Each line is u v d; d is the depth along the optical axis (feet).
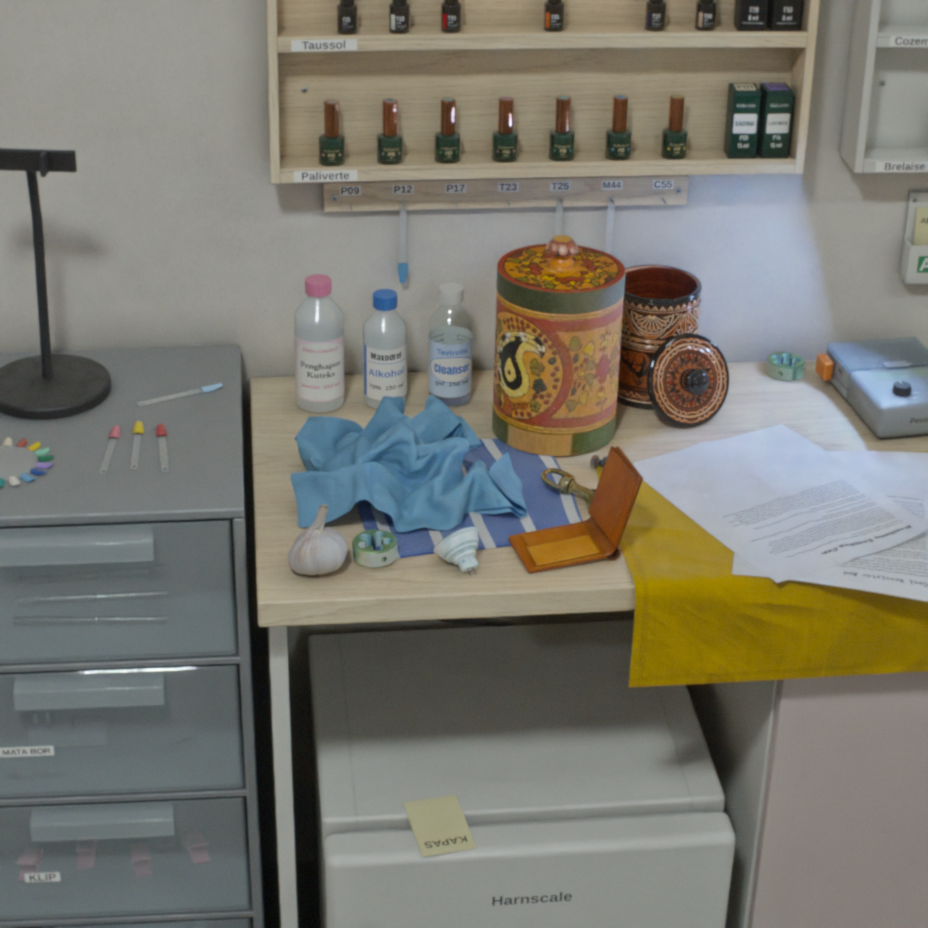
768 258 7.811
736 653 6.685
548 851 7.059
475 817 7.206
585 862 7.096
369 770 7.391
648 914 7.255
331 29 7.090
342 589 6.477
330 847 7.027
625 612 8.546
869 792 7.175
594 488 7.090
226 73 7.194
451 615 6.506
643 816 7.274
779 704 6.938
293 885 7.154
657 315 7.437
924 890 7.448
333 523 6.838
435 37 7.005
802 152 7.381
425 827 7.119
